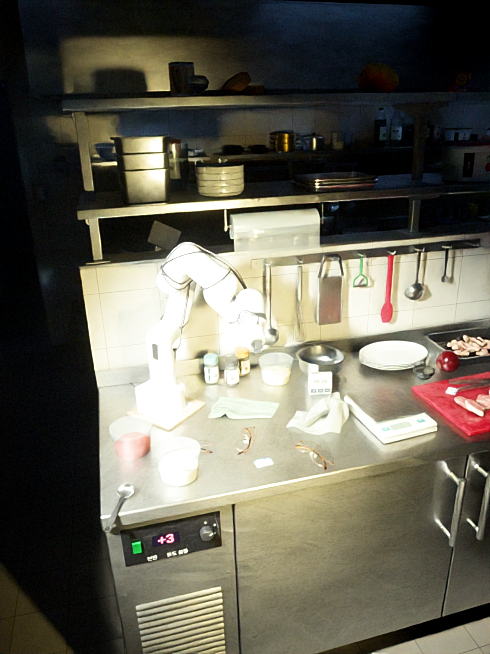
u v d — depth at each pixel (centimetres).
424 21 342.9
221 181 162.1
